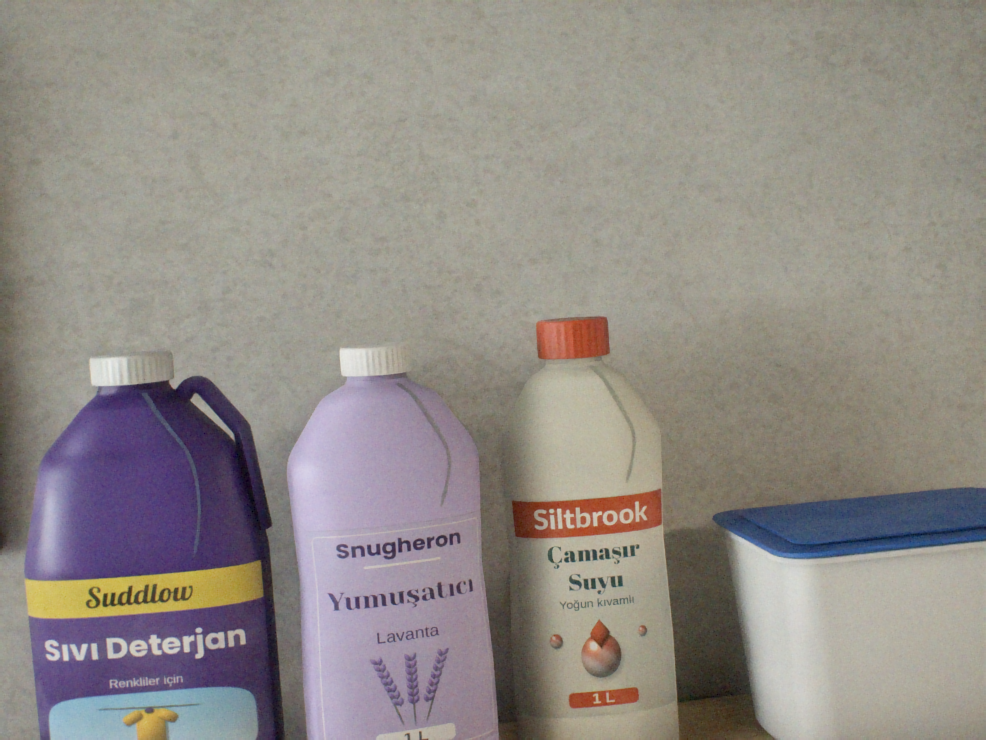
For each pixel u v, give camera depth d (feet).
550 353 3.056
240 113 3.238
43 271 3.192
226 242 3.252
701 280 3.436
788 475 3.504
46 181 3.180
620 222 3.395
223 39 3.221
